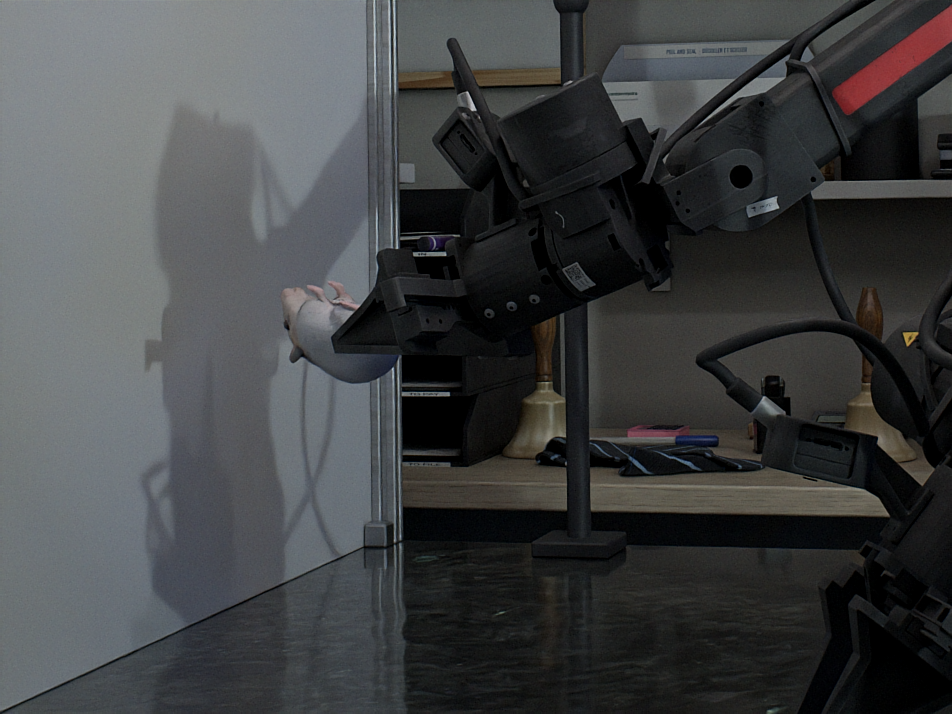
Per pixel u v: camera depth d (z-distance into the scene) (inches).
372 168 69.17
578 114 47.27
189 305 56.06
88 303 50.71
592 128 47.35
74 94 50.33
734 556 65.06
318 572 63.40
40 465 48.31
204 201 57.13
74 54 50.38
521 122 47.38
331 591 60.26
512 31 95.86
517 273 48.32
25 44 48.18
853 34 49.51
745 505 74.16
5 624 46.66
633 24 94.91
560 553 65.17
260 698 47.33
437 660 50.96
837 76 48.48
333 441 65.66
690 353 93.65
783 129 48.05
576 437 66.07
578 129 47.23
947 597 39.44
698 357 40.55
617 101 91.67
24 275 47.86
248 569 59.24
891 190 86.04
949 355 37.03
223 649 52.62
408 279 47.62
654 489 74.93
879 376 42.90
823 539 91.94
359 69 68.73
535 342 84.09
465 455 80.67
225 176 58.48
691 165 47.63
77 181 50.35
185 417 55.64
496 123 50.94
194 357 56.26
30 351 48.02
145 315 53.58
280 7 62.55
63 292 49.56
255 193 60.42
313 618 56.37
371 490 68.73
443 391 81.22
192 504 55.90
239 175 59.38
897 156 87.69
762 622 54.90
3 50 47.24
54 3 49.52
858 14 92.60
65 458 49.43
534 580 61.50
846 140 48.36
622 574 62.25
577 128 47.23
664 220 50.08
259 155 60.76
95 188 51.21
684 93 91.10
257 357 60.24
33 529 47.93
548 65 95.41
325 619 56.21
